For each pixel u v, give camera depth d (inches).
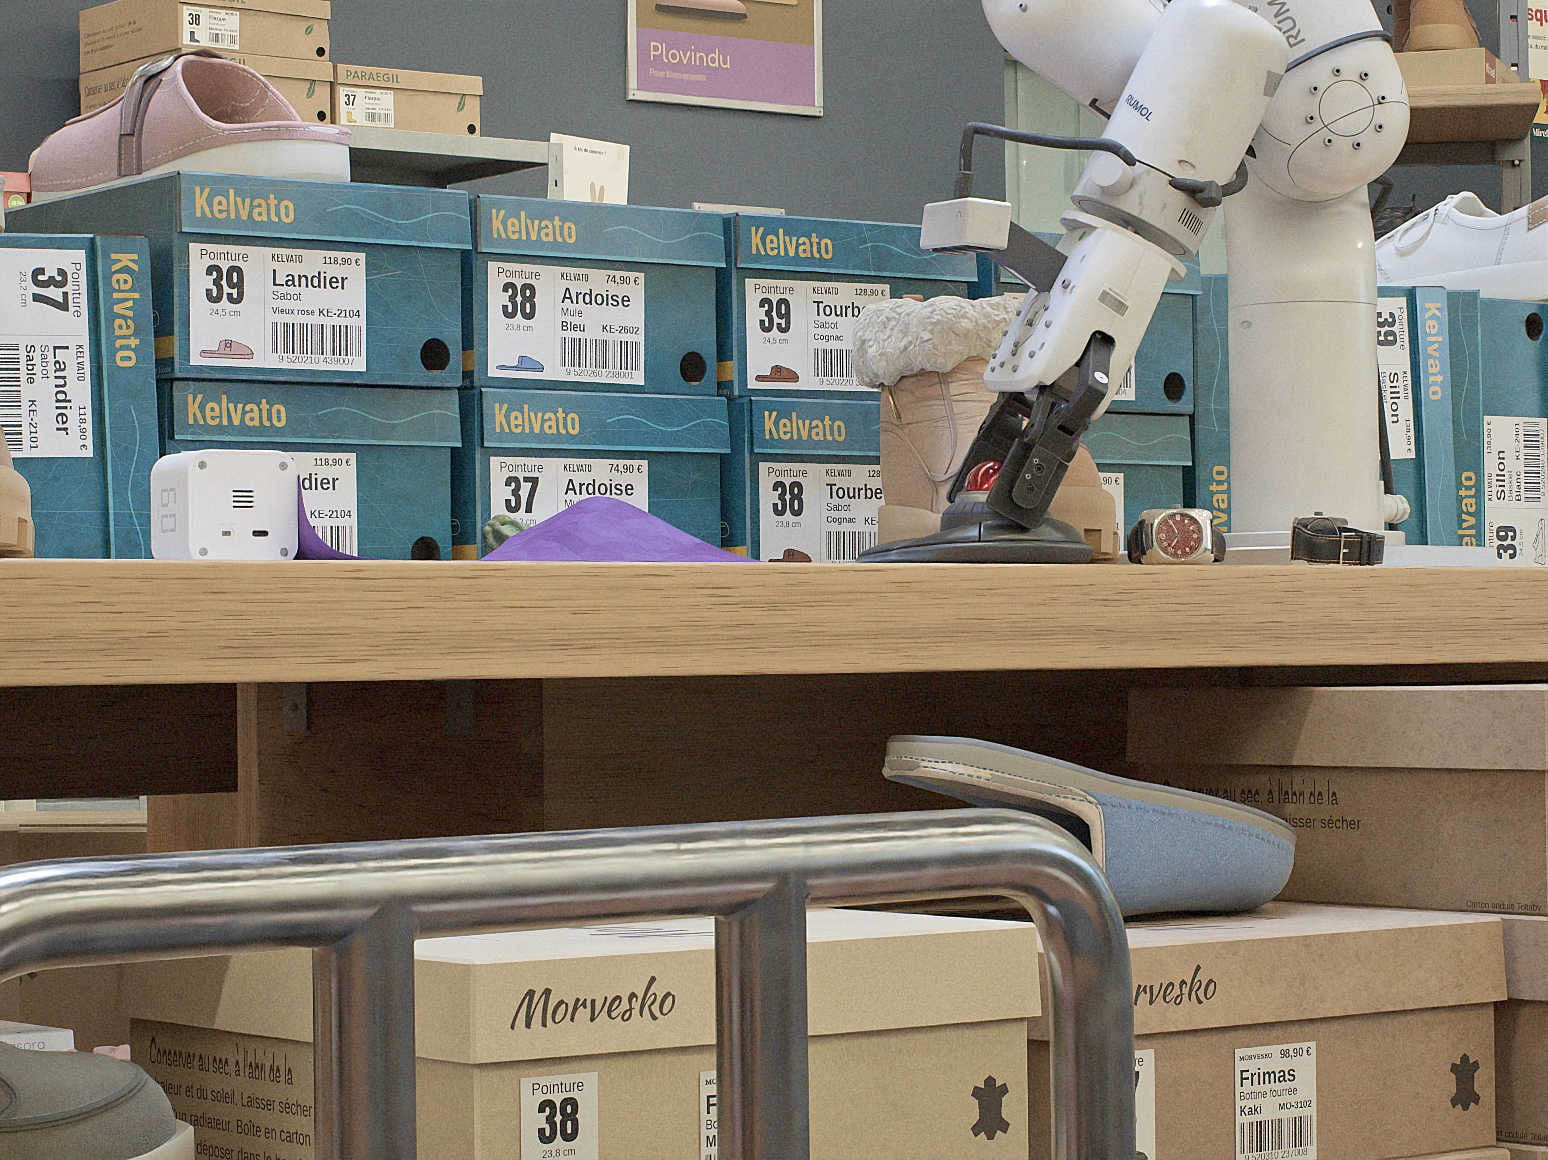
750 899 52.58
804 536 100.84
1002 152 370.61
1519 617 91.20
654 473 98.55
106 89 305.45
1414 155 221.02
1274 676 109.95
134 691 99.82
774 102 353.92
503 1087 67.04
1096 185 84.59
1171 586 84.62
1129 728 92.23
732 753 98.53
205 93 98.65
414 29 331.58
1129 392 107.87
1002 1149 73.61
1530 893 82.89
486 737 95.96
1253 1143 78.34
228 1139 73.47
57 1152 67.07
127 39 302.47
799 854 53.09
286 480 79.88
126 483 89.31
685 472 99.14
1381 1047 80.64
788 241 101.07
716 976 53.18
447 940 71.60
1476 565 99.51
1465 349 116.36
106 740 99.31
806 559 100.87
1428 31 208.11
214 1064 73.87
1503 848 83.47
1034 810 84.01
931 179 365.29
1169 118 84.24
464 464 95.86
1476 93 206.44
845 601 79.23
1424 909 85.31
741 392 100.28
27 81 309.80
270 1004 71.86
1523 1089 83.08
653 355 98.79
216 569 70.59
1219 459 110.55
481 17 335.67
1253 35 84.41
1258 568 86.20
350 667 72.22
